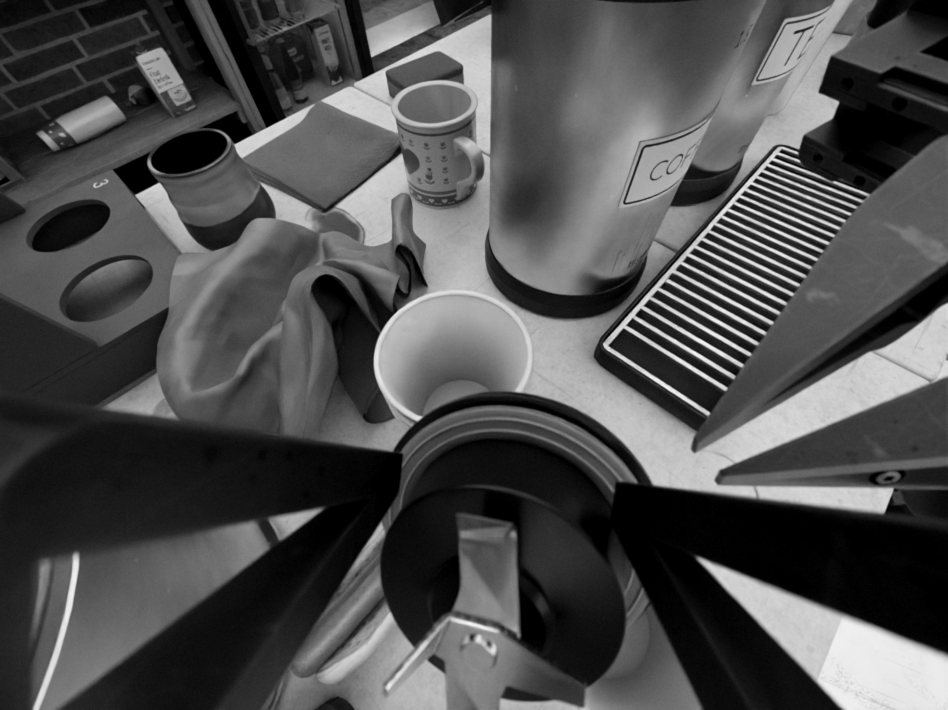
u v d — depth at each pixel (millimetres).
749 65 321
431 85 409
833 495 276
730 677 52
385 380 215
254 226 340
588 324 359
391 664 238
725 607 62
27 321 263
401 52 2276
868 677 370
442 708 226
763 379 88
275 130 548
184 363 279
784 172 422
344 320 332
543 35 197
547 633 81
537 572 82
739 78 329
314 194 459
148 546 156
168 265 347
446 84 407
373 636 219
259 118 1520
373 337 310
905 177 82
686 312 356
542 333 356
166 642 51
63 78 1464
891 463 74
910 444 72
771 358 88
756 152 478
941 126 97
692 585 66
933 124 99
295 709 229
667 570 69
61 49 1422
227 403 280
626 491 87
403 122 374
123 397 340
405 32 2400
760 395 88
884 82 105
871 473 85
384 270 312
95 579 129
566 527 81
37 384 290
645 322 330
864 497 275
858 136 124
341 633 217
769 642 57
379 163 487
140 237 368
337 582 70
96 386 321
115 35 1497
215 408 276
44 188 1239
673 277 378
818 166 133
